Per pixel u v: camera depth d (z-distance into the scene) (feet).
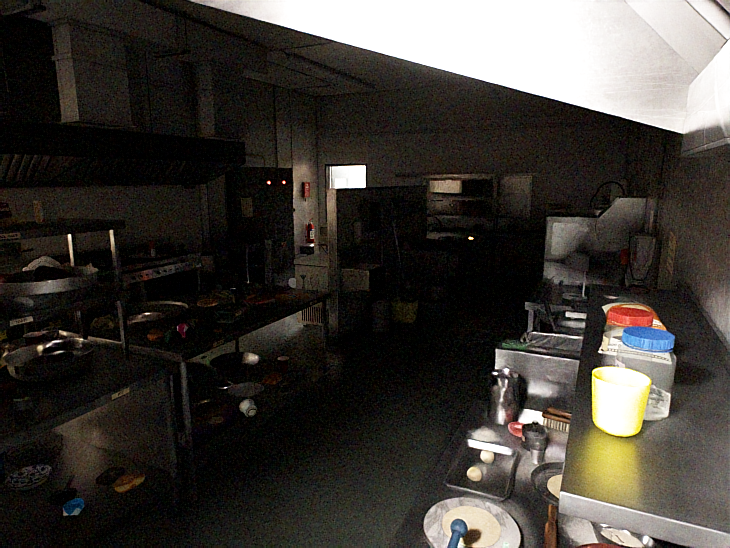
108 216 19.860
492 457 5.401
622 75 1.443
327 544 8.102
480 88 28.314
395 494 9.374
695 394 2.894
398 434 11.567
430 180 29.826
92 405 7.028
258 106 27.708
